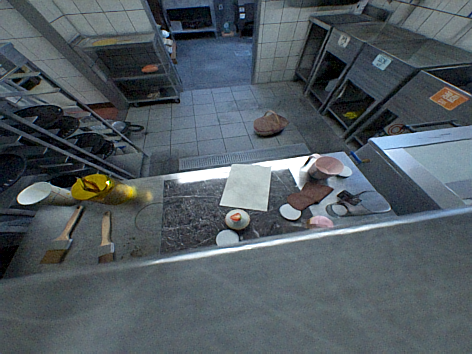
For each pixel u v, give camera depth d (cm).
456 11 112.7
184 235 44.2
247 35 381.1
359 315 5.7
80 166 86.7
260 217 46.5
